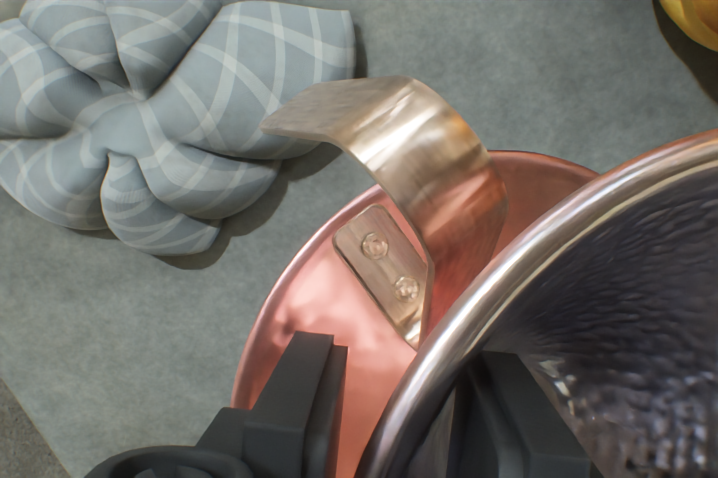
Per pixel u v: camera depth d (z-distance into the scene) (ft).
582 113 0.681
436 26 0.656
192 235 0.703
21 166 0.682
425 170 0.291
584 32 0.653
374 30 0.659
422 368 0.244
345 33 0.632
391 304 0.489
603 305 0.426
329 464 0.244
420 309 0.496
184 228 0.693
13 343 0.801
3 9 0.663
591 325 0.456
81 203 0.665
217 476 0.203
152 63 0.613
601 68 0.665
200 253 0.751
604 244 0.305
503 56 0.664
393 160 0.291
